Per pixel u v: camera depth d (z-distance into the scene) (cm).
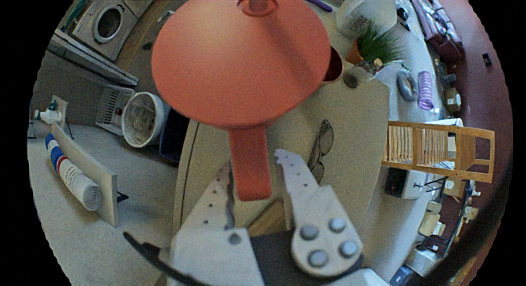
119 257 13.0
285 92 5.6
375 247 135.5
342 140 29.7
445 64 154.5
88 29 36.1
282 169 9.4
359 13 28.2
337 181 29.6
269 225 26.5
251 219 27.8
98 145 52.7
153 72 5.0
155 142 84.1
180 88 5.2
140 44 104.7
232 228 7.3
